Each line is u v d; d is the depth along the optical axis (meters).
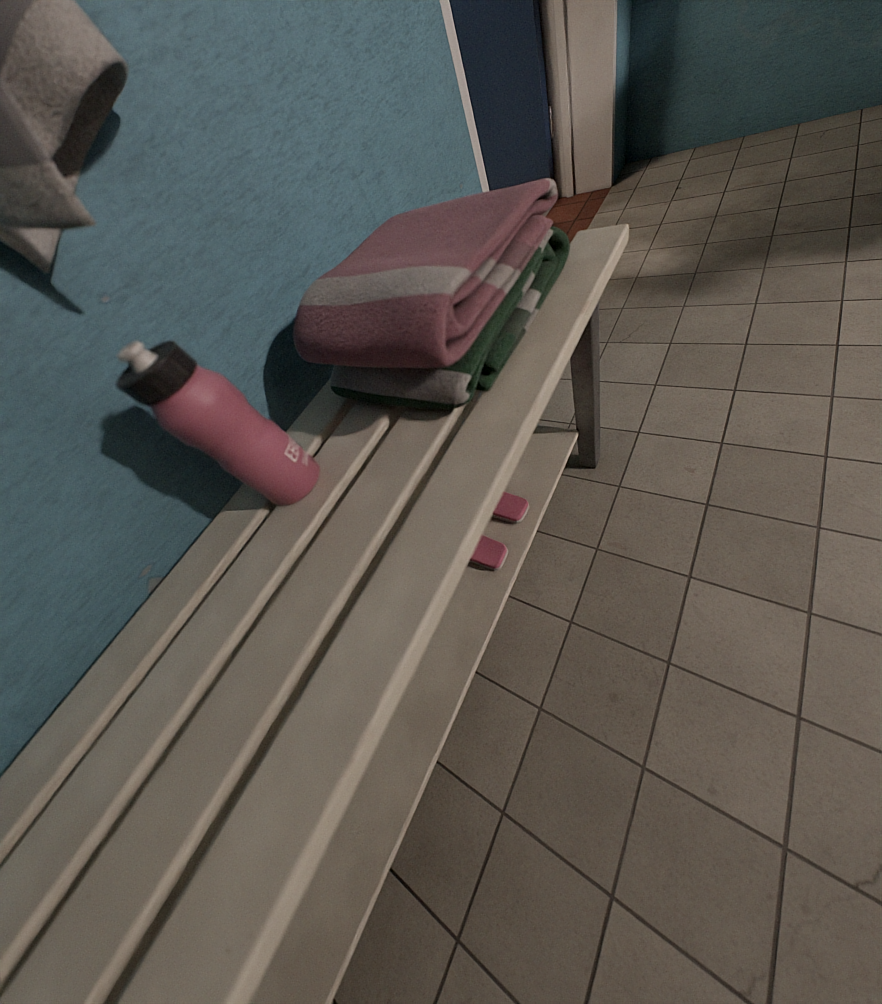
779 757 0.455
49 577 0.352
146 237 0.351
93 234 0.322
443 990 0.447
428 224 0.418
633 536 0.665
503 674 0.615
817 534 0.568
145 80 0.326
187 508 0.439
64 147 0.295
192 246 0.382
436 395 0.370
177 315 0.386
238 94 0.383
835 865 0.397
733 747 0.473
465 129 0.676
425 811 0.550
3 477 0.313
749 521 0.611
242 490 0.444
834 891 0.389
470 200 0.405
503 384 0.383
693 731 0.495
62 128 0.268
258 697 0.284
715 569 0.590
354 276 0.372
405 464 0.369
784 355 0.759
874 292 0.766
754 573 0.569
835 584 0.527
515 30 1.167
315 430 0.460
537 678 0.594
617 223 1.266
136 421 0.379
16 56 0.239
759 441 0.679
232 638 0.327
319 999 0.392
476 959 0.451
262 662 0.300
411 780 0.472
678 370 0.832
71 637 0.377
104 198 0.322
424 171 0.619
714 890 0.416
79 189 0.309
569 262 0.467
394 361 0.335
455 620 0.568
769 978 0.374
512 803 0.520
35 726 0.371
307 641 0.296
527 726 0.563
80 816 0.281
